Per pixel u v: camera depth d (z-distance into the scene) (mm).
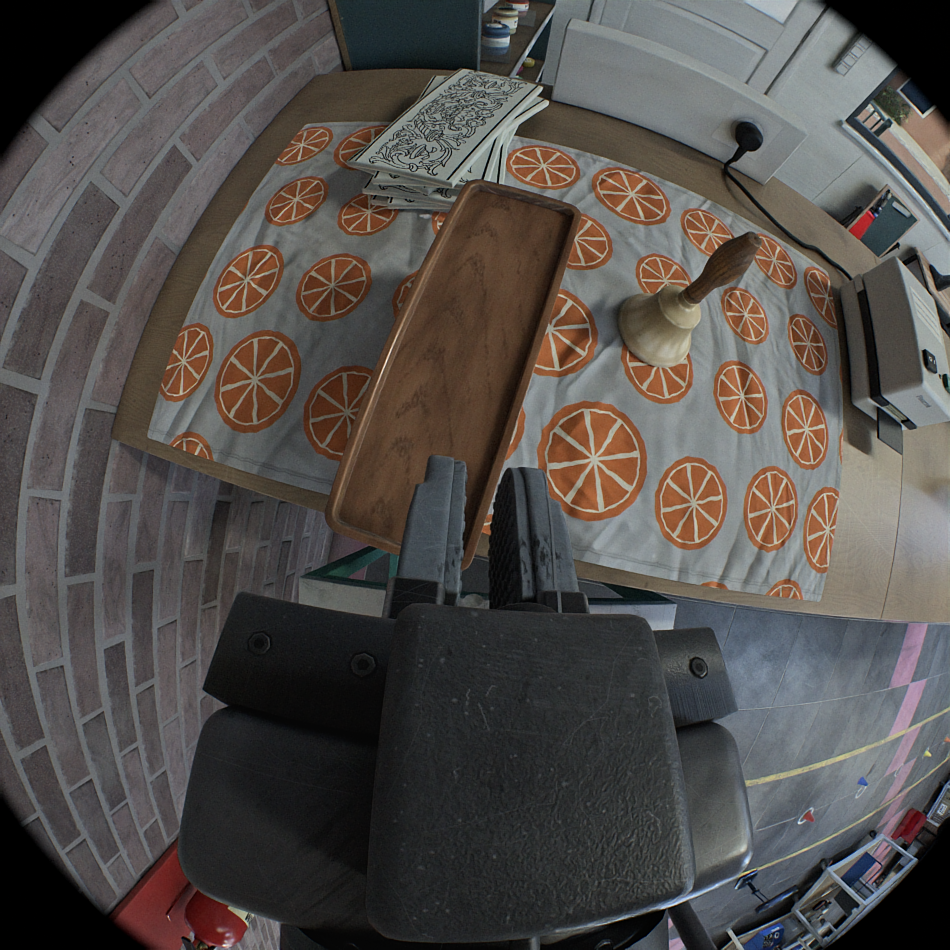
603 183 335
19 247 101
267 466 301
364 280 316
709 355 325
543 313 192
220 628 607
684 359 323
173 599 458
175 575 462
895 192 805
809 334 335
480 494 190
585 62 267
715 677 56
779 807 1200
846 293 326
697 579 310
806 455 324
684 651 60
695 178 345
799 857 1162
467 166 279
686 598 1262
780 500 318
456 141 280
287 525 871
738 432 321
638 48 222
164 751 391
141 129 159
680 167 346
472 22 291
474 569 1241
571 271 324
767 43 559
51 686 187
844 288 329
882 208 954
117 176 169
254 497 692
